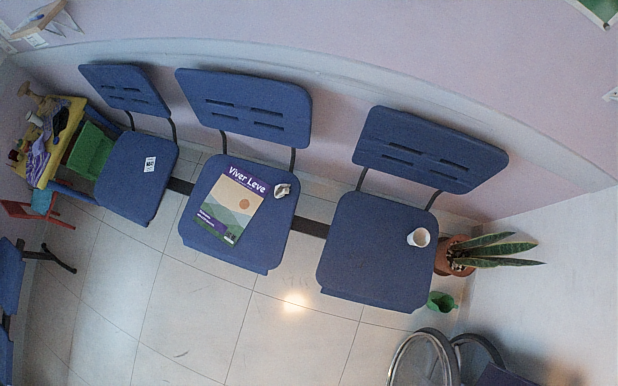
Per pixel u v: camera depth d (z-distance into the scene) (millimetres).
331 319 1123
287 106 597
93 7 410
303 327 1113
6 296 701
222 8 410
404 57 421
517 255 823
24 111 911
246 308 1142
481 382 542
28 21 352
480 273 1051
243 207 854
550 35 230
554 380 402
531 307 644
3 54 632
